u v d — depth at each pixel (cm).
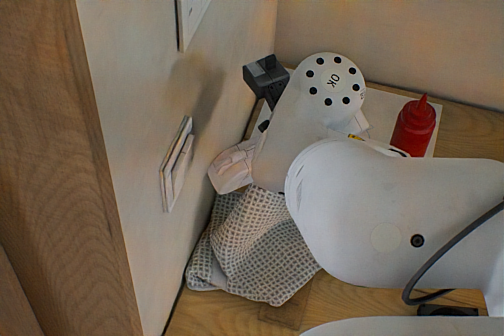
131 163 69.8
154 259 88.1
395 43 125.3
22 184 65.3
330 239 44.3
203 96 91.1
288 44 132.6
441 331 38.9
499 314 44.4
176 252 99.0
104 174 62.1
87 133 56.1
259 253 108.9
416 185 44.3
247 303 105.9
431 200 43.9
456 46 122.0
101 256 72.1
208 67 89.7
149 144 74.0
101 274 75.4
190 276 106.4
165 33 69.7
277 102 82.4
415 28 121.6
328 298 106.8
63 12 46.8
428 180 44.6
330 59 73.3
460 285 46.0
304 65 73.0
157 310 96.8
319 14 125.1
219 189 88.0
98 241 69.7
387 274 44.7
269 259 108.1
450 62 125.1
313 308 105.8
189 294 106.4
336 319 104.9
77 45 50.1
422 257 44.0
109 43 56.7
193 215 103.5
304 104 71.5
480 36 119.1
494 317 41.5
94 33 53.4
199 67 85.5
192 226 104.8
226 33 94.4
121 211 70.6
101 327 87.2
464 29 118.9
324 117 72.2
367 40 126.6
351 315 105.3
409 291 44.0
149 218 81.2
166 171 79.8
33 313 89.6
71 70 50.6
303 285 105.9
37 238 73.1
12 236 74.4
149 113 71.3
